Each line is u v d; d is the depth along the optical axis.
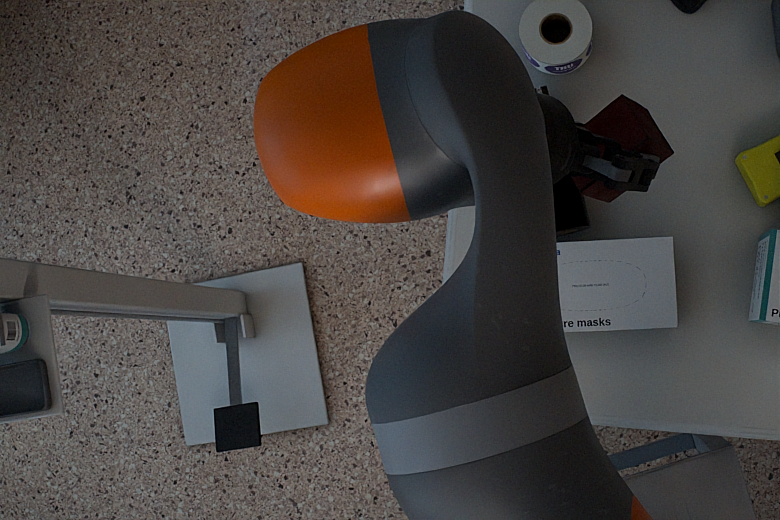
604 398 1.219
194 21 2.174
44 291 1.304
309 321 2.048
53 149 2.214
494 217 0.609
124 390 2.131
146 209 2.157
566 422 0.629
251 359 2.065
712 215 1.212
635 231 1.229
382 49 0.629
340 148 0.625
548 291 0.638
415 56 0.614
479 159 0.605
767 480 1.862
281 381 2.048
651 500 1.379
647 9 1.249
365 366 2.034
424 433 0.621
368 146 0.622
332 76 0.630
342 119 0.624
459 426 0.613
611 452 1.924
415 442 0.626
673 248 1.137
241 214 2.113
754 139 1.210
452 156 0.624
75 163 2.200
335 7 2.113
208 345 2.086
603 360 1.223
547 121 0.763
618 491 0.636
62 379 2.162
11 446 2.173
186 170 2.146
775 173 1.168
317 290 2.067
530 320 0.625
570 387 0.643
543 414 0.620
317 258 2.073
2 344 1.150
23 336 1.215
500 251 0.612
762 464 1.866
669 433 1.906
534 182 0.624
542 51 1.220
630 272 1.143
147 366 2.125
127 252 2.157
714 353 1.198
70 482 2.138
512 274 0.616
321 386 2.032
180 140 2.155
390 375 0.635
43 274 1.310
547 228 0.634
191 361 2.090
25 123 2.234
